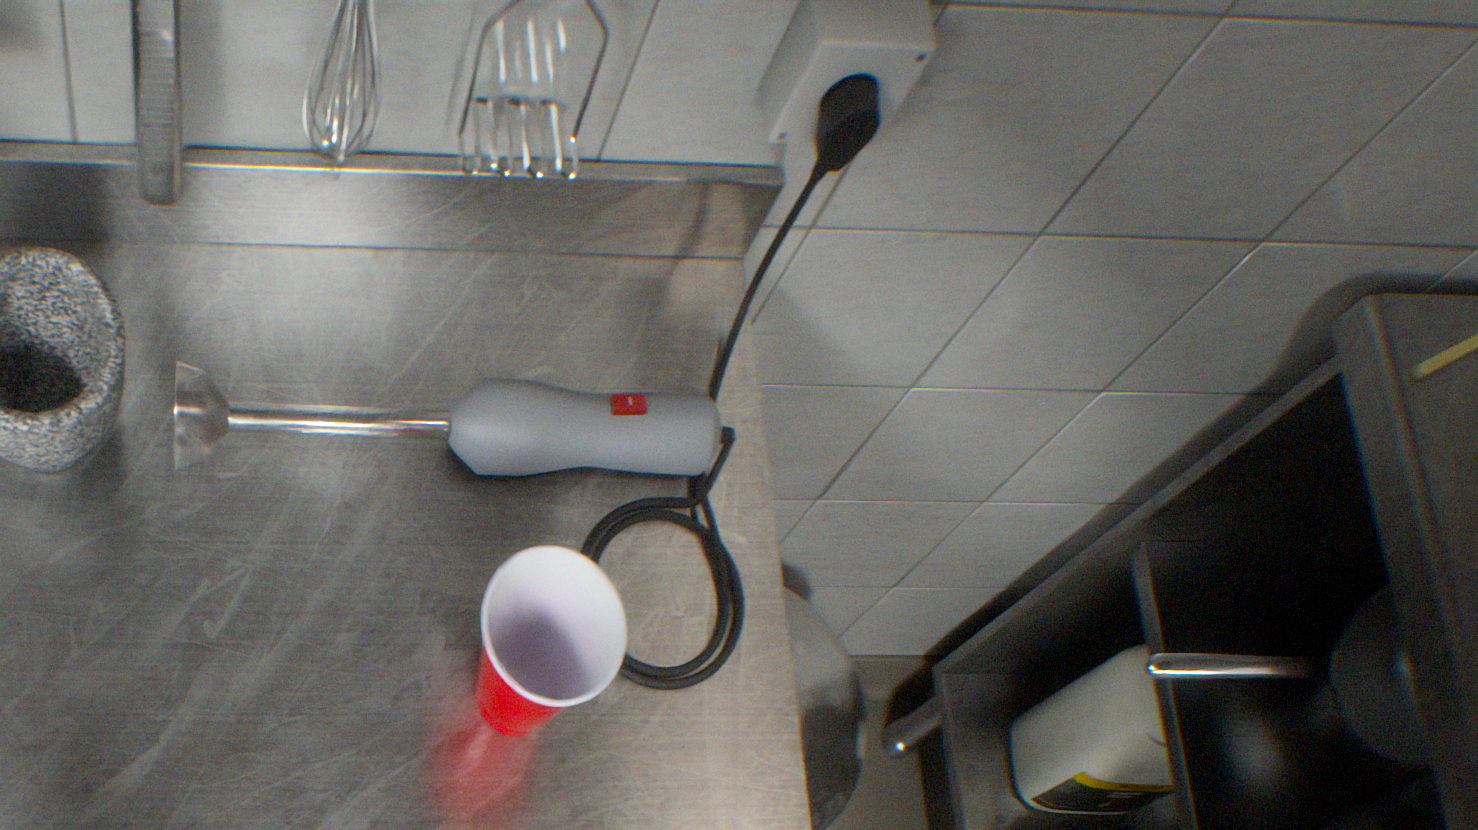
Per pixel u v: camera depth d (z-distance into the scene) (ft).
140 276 3.396
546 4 2.868
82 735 3.097
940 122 3.208
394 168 3.219
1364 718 4.771
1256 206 3.510
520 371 3.415
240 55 2.967
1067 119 3.211
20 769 3.067
